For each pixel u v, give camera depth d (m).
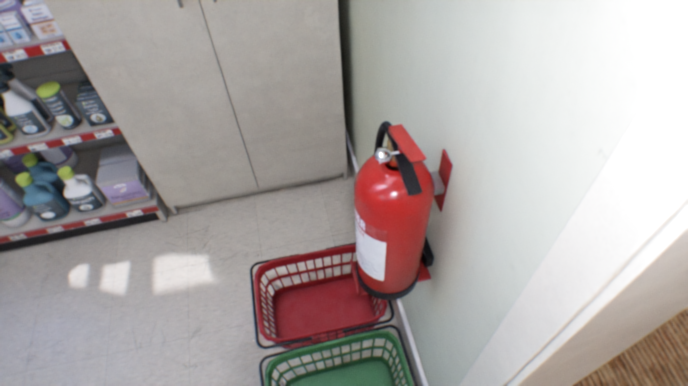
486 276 0.708
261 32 1.342
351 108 1.755
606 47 0.350
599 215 0.378
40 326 1.645
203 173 1.763
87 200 1.735
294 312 1.653
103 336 1.617
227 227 1.900
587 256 0.406
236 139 1.662
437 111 0.780
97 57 1.277
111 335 1.619
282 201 1.976
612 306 0.413
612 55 0.345
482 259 0.710
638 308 0.447
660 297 0.434
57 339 1.613
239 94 1.504
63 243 1.874
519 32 0.471
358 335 1.395
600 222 0.378
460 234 0.791
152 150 1.607
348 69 1.635
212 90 1.466
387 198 0.734
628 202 0.339
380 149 0.681
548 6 0.412
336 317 1.637
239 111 1.562
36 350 1.588
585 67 0.380
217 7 1.248
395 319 1.629
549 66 0.431
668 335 1.550
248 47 1.372
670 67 0.276
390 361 1.536
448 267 0.902
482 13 0.543
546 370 0.602
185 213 1.952
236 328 1.625
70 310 1.684
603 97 0.365
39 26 1.255
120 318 1.660
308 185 2.027
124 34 1.243
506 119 0.540
